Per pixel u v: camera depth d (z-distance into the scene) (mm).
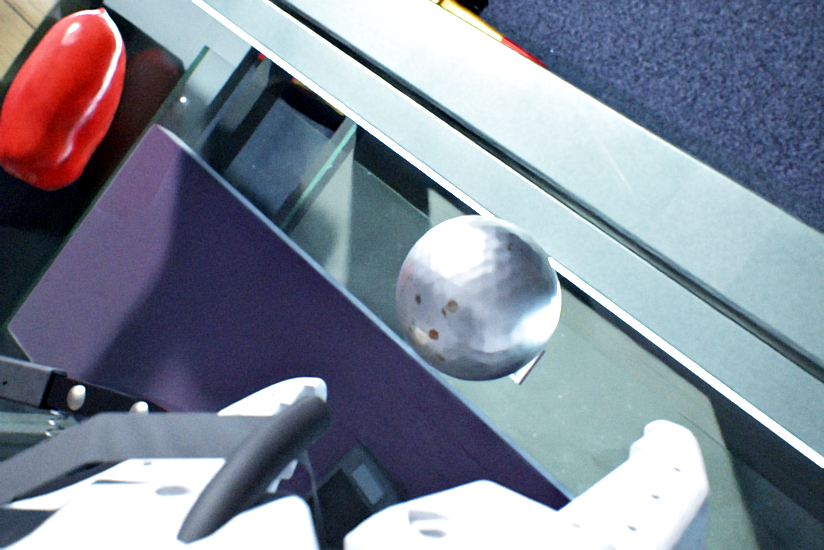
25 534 87
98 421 95
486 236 201
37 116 288
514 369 205
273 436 87
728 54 1228
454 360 200
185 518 78
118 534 76
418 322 201
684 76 1247
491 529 80
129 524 78
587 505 109
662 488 115
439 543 76
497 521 83
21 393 289
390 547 75
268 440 86
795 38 1194
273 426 89
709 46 1244
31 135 288
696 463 124
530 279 198
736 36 1231
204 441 93
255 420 100
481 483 93
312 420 93
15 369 293
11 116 290
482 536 78
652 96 1259
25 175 291
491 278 195
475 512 84
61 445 93
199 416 99
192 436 94
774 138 1169
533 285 198
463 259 197
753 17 1228
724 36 1238
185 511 80
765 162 1165
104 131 307
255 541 76
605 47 1313
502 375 206
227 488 80
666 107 1246
